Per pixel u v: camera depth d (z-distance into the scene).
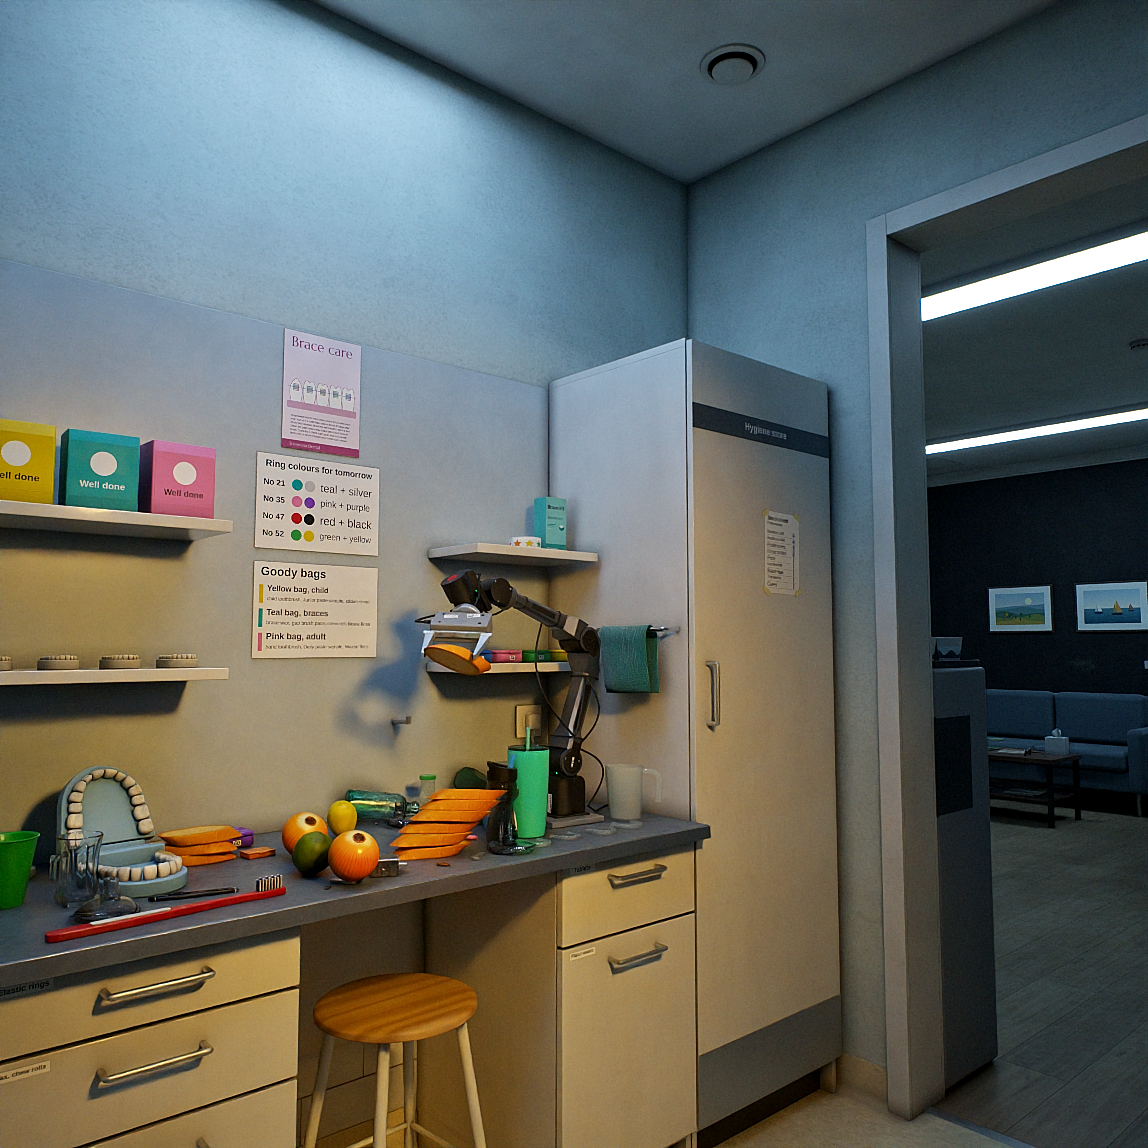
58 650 1.748
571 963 1.853
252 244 2.054
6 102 1.749
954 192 2.345
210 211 1.996
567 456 2.529
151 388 1.888
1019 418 6.211
